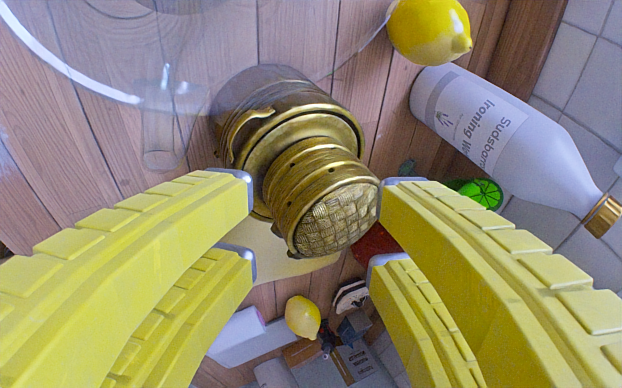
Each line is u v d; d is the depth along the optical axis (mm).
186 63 182
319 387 883
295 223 144
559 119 278
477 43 300
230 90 195
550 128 190
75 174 187
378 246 423
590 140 248
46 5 112
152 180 228
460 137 257
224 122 185
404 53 206
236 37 186
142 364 51
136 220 54
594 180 253
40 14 112
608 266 247
